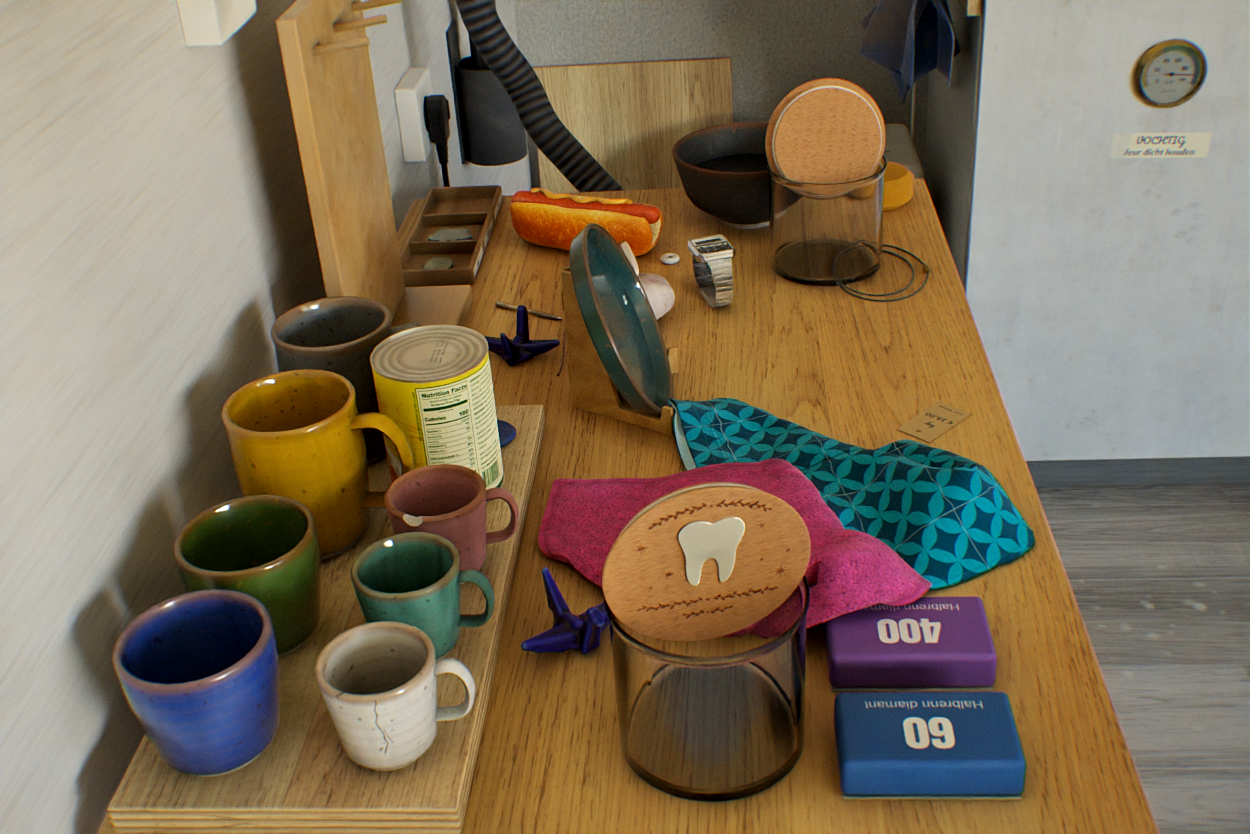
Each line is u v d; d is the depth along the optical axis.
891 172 1.352
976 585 0.837
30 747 0.684
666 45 2.331
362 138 1.089
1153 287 1.999
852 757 0.686
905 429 0.995
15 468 0.677
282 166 1.093
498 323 1.191
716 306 1.182
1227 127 1.875
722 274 1.161
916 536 0.856
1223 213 1.936
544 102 1.498
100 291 0.773
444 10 1.740
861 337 1.123
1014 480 0.931
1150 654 1.899
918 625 0.770
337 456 0.842
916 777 0.683
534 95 1.494
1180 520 2.160
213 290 0.941
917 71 2.007
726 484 0.658
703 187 1.290
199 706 0.676
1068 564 2.083
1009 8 1.815
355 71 1.074
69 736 0.724
